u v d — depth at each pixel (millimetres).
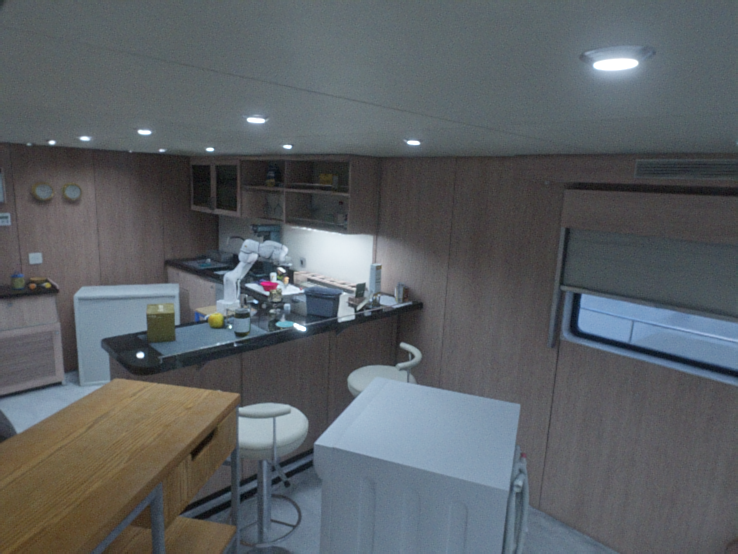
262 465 2000
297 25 531
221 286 3836
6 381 3560
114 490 1148
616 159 2057
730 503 1982
